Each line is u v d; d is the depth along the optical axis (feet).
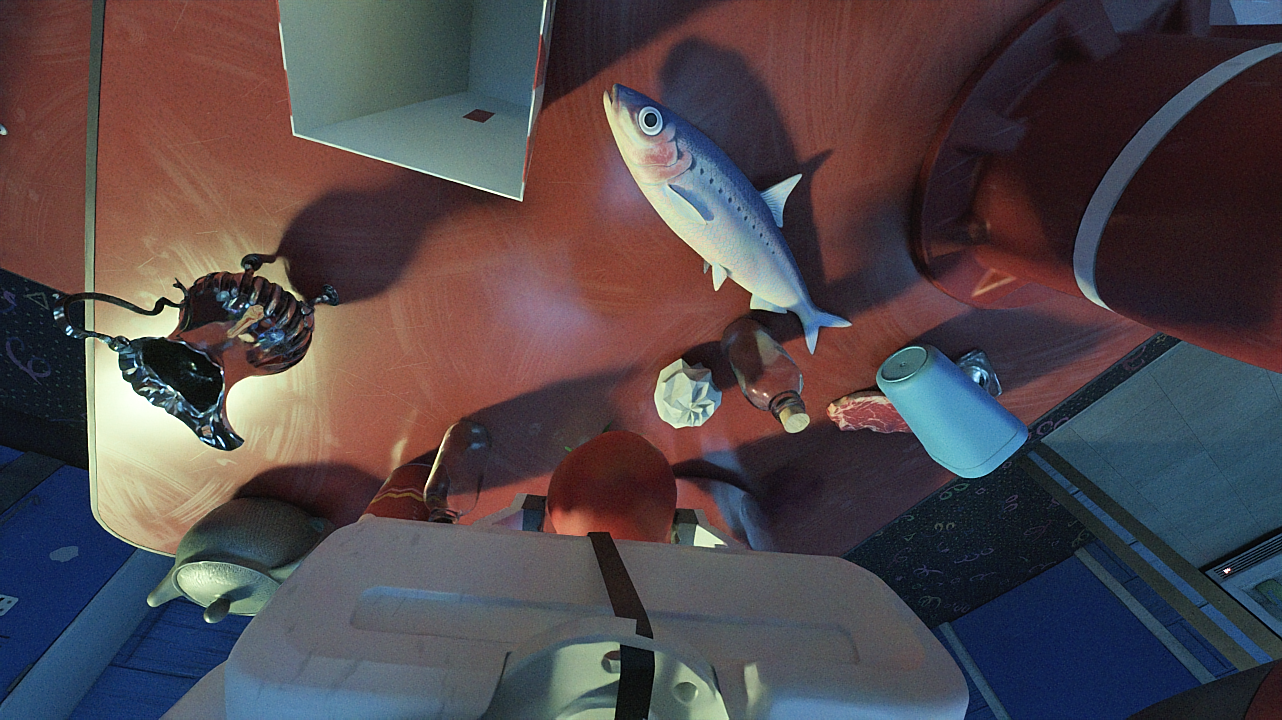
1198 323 0.595
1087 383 1.293
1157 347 4.545
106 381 0.983
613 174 0.837
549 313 0.996
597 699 0.319
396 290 0.929
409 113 0.499
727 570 0.485
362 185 0.804
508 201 0.847
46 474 3.450
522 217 0.867
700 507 1.221
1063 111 0.714
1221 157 0.522
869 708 0.303
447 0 0.575
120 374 0.977
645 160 0.721
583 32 0.704
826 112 0.806
